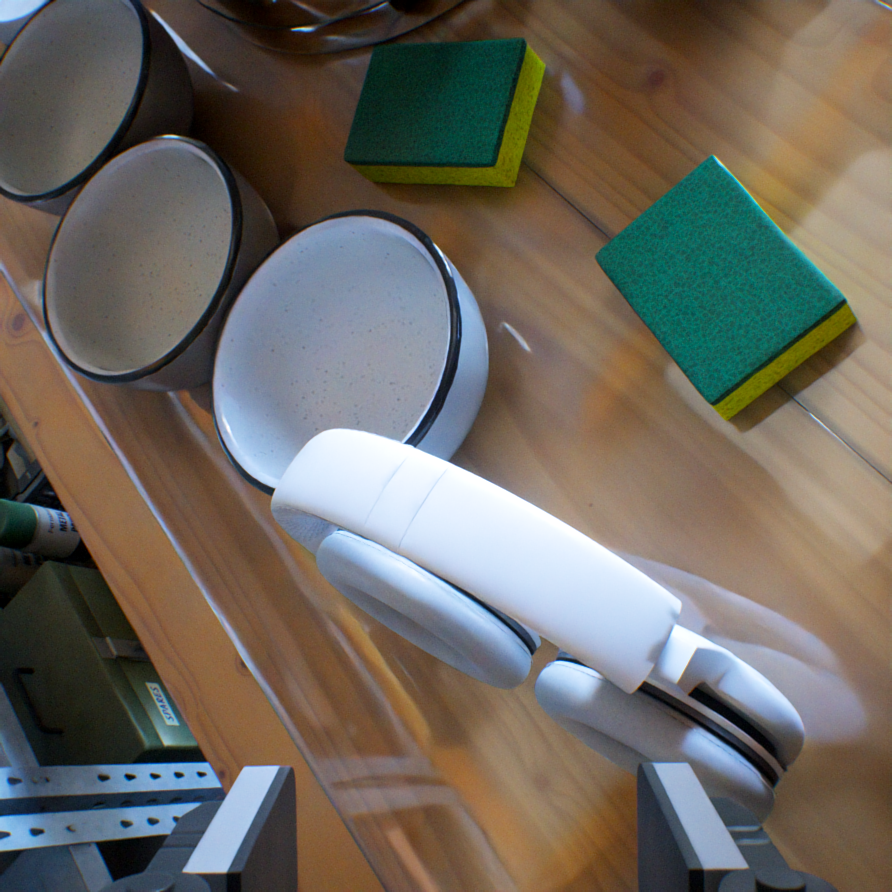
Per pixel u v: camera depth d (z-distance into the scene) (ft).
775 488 1.268
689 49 1.463
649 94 1.477
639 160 1.460
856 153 1.316
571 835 1.290
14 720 3.691
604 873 1.261
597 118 1.508
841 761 1.167
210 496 1.694
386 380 1.543
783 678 1.215
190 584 3.170
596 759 1.297
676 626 1.011
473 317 1.353
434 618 1.018
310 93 1.793
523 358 1.476
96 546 3.394
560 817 1.302
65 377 3.652
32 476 5.304
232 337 1.497
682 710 0.955
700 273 1.294
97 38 1.928
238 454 1.430
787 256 1.247
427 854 1.374
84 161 1.968
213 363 1.484
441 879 1.357
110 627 4.722
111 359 1.707
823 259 1.305
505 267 1.525
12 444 5.584
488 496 0.914
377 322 1.559
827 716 1.184
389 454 0.967
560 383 1.439
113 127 1.968
